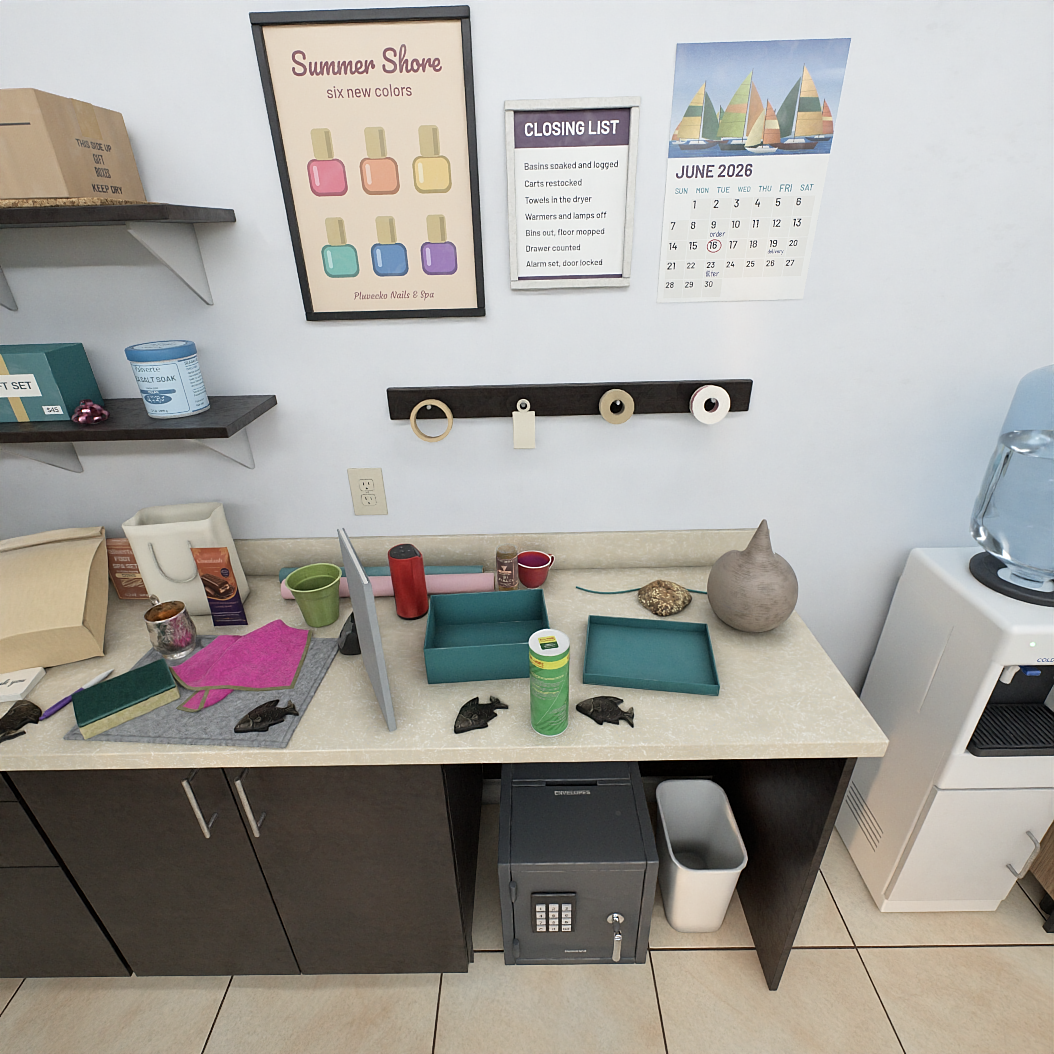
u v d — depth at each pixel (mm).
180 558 1245
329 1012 1381
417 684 1095
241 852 1149
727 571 1165
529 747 956
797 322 1197
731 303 1180
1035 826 1365
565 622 1257
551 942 1413
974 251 1135
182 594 1286
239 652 1142
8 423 1112
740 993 1395
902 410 1283
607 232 1115
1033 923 1517
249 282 1163
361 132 1042
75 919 1259
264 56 984
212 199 1096
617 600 1327
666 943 1497
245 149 1059
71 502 1391
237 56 997
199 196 1094
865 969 1435
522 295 1174
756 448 1325
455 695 1067
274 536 1433
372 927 1271
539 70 1005
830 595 1512
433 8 954
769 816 1373
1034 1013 1346
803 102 1023
